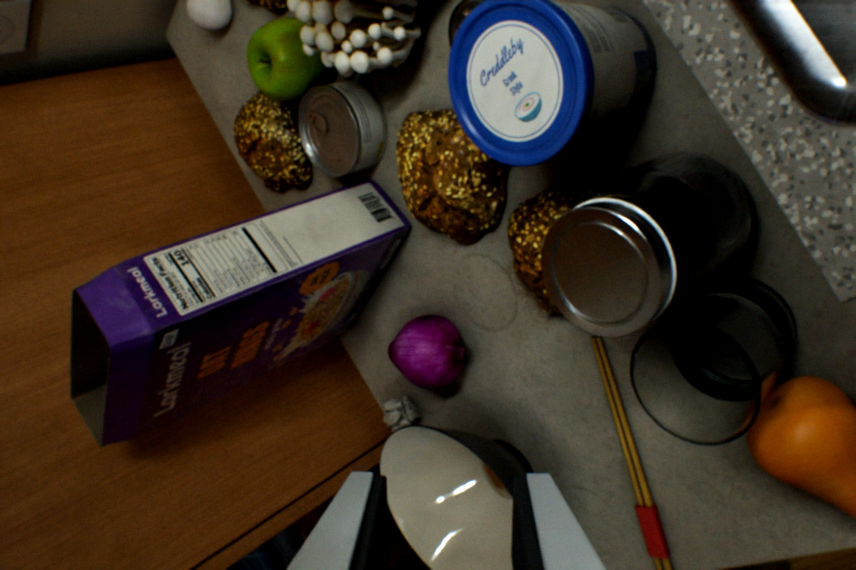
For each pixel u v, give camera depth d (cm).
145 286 47.5
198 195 81.6
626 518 57.8
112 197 75.2
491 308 60.3
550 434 60.7
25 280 66.3
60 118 75.4
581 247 35.3
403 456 65.7
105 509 61.9
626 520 57.9
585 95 34.6
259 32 59.0
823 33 21.1
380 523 9.0
